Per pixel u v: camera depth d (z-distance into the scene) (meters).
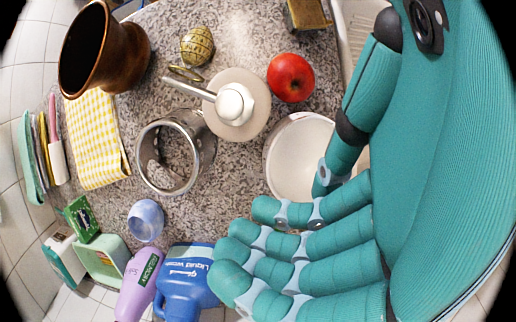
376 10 0.215
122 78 0.178
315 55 0.240
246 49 0.236
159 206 0.295
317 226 0.093
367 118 0.057
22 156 0.142
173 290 0.228
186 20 0.214
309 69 0.194
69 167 0.270
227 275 0.058
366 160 0.619
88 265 0.294
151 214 0.261
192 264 0.274
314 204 0.101
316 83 0.254
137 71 0.190
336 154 0.084
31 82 0.162
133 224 0.274
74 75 0.126
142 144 0.207
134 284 0.231
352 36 0.295
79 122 0.240
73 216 0.237
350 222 0.063
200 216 0.314
